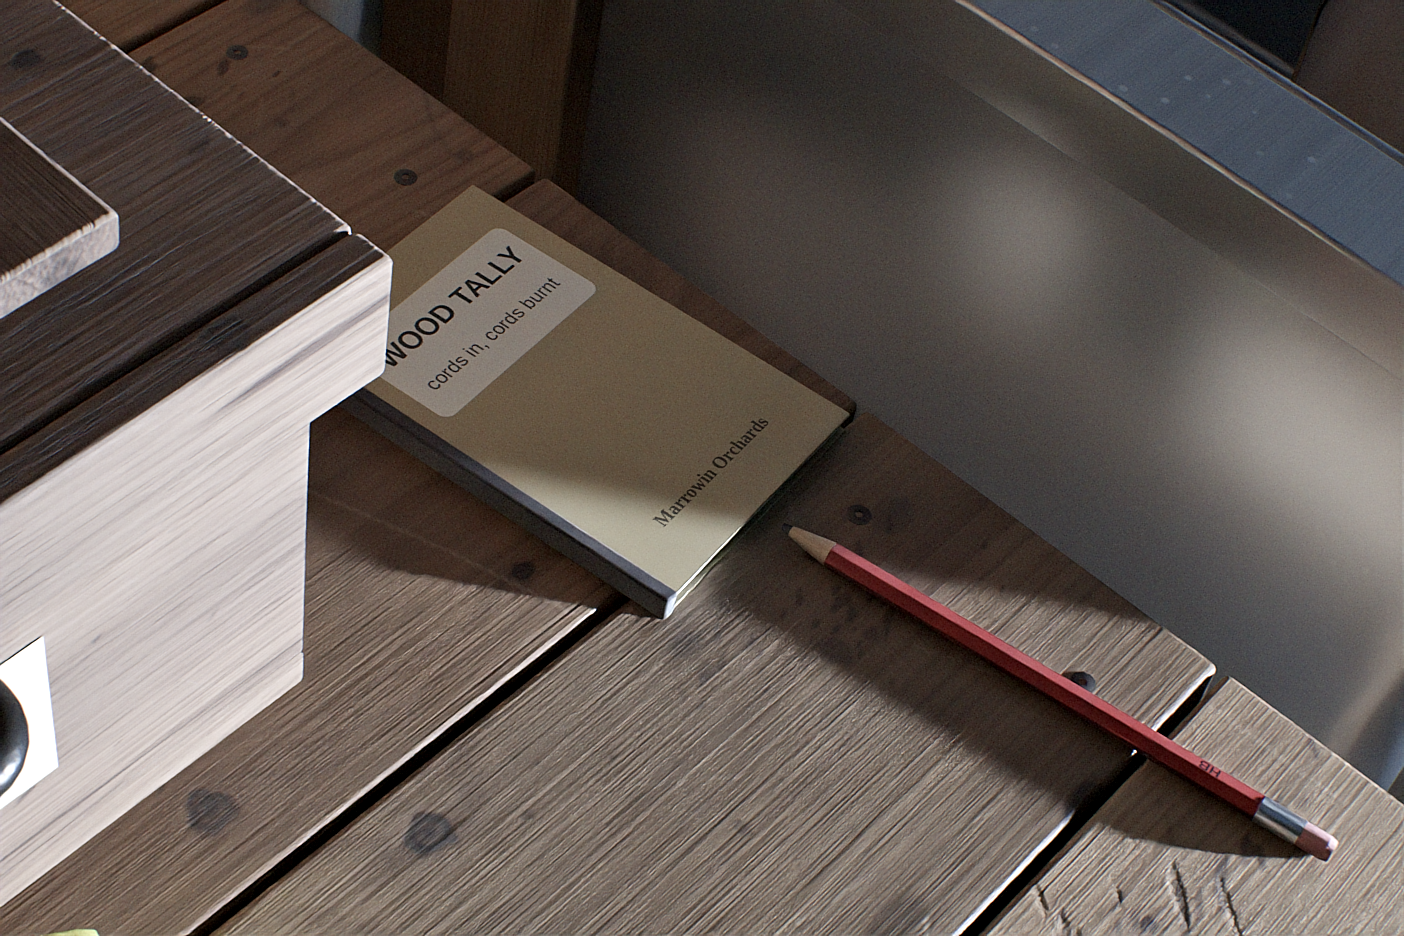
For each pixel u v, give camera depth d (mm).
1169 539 858
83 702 540
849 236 889
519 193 756
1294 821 631
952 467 917
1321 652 836
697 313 732
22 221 474
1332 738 855
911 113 834
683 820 613
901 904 606
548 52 1285
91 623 523
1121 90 706
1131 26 728
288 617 595
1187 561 858
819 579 671
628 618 652
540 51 1289
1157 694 662
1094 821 631
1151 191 712
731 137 903
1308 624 833
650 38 904
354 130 763
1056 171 803
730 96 892
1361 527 793
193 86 766
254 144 752
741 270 940
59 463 449
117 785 576
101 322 474
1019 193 820
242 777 601
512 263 723
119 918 569
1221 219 700
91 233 476
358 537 656
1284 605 836
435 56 1340
